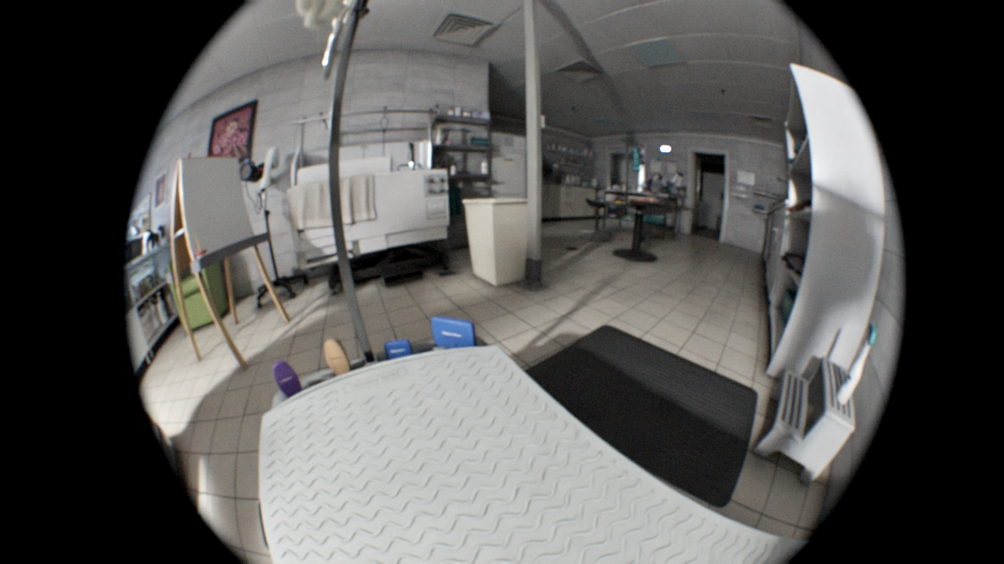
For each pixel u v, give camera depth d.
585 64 2.256
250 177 0.970
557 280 1.836
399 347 0.521
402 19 1.124
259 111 0.996
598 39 1.617
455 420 0.350
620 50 1.748
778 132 1.922
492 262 1.694
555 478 0.252
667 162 4.718
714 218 7.035
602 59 2.051
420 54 1.815
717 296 1.481
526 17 1.007
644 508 0.184
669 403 0.658
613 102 3.474
